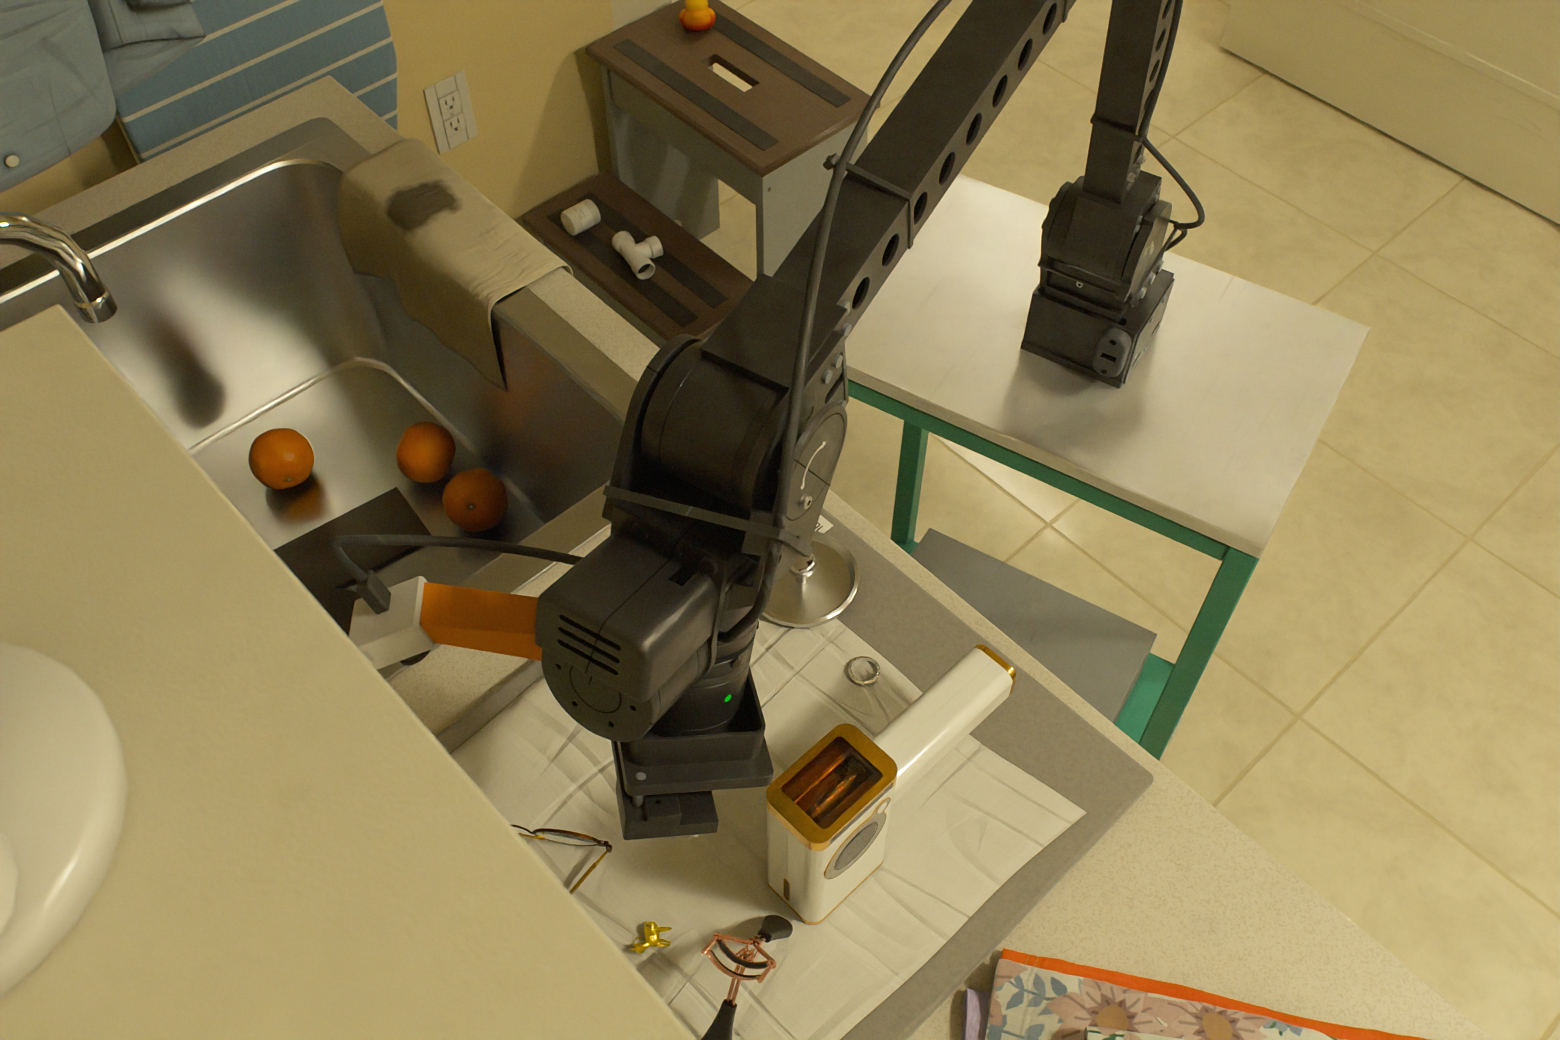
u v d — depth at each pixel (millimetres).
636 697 543
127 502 368
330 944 296
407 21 1880
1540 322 2388
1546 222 2545
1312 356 1207
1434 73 2543
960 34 646
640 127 2224
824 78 2028
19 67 1021
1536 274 2461
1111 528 2119
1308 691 1945
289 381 1393
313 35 1702
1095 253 1058
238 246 1261
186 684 335
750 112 1979
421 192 1208
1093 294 1137
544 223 2191
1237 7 2779
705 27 2083
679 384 549
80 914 296
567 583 546
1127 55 910
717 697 638
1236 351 1211
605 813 845
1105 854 843
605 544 569
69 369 398
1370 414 2260
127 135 1627
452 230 1178
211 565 356
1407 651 1985
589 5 2089
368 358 1426
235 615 347
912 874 821
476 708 891
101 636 343
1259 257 2489
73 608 348
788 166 1962
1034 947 808
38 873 287
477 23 1964
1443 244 2509
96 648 341
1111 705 1570
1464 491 2163
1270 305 1246
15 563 356
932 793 853
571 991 290
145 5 1062
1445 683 1953
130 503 368
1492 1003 1681
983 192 1341
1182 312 1241
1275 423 1160
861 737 744
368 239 1243
